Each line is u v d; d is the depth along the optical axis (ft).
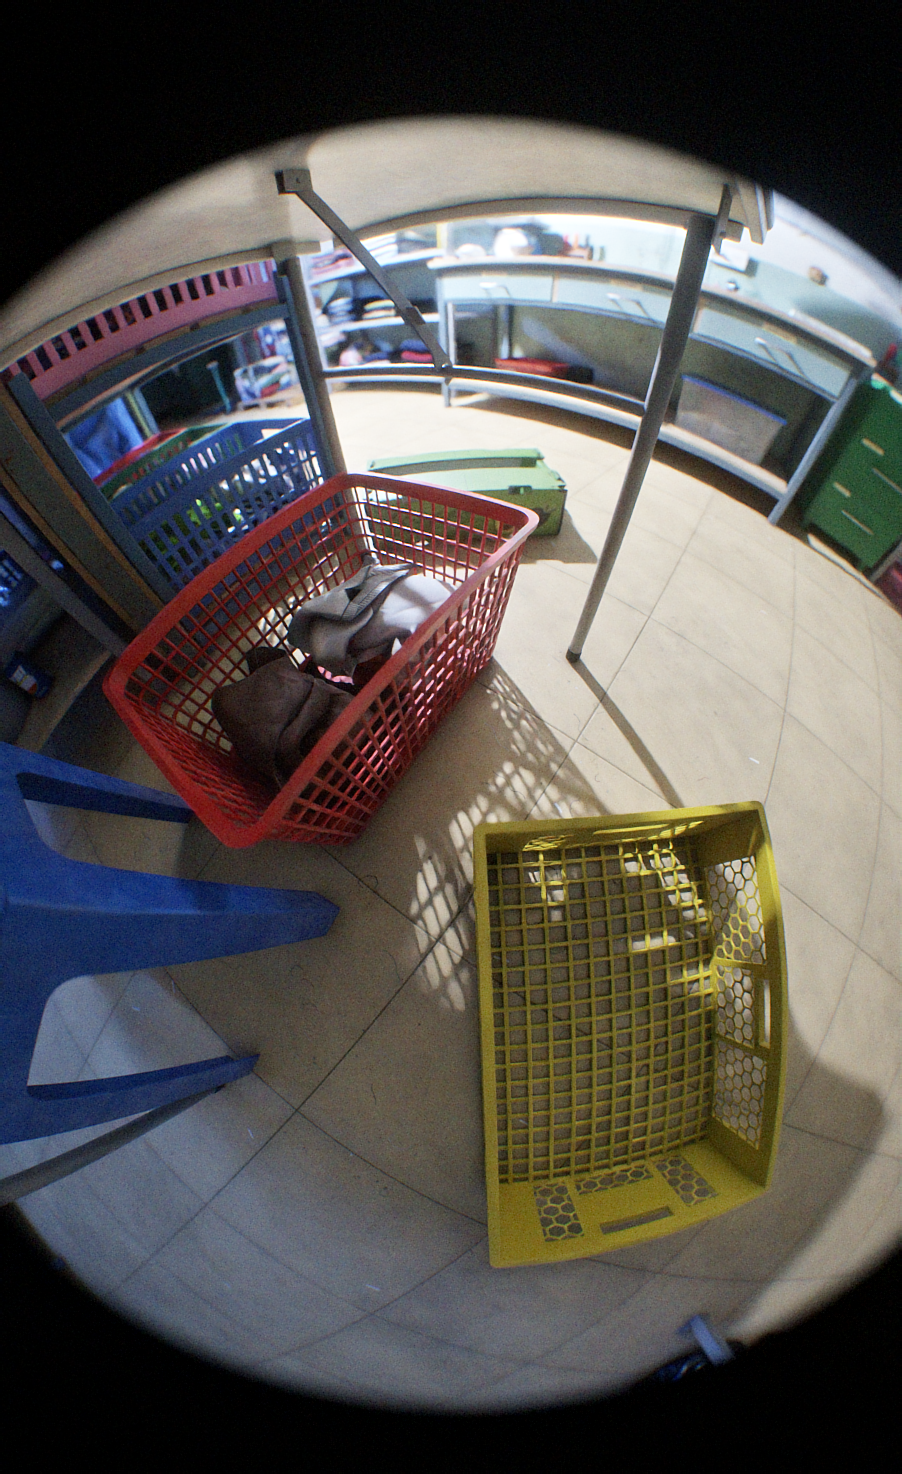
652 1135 1.145
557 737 2.026
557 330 3.510
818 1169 0.787
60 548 0.961
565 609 2.404
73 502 0.883
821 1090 1.072
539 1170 1.127
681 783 1.908
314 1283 0.682
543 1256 0.592
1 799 0.468
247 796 1.373
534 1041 1.432
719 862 1.543
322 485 1.541
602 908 1.672
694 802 1.863
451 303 2.783
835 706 2.122
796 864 1.682
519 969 1.555
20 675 1.261
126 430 2.509
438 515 2.479
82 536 1.033
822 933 1.496
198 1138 1.099
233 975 1.535
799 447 2.882
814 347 1.108
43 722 1.430
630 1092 1.273
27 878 0.392
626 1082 1.292
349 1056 1.401
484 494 2.340
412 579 1.654
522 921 1.643
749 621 2.433
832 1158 0.794
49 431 0.561
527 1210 0.880
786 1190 0.781
